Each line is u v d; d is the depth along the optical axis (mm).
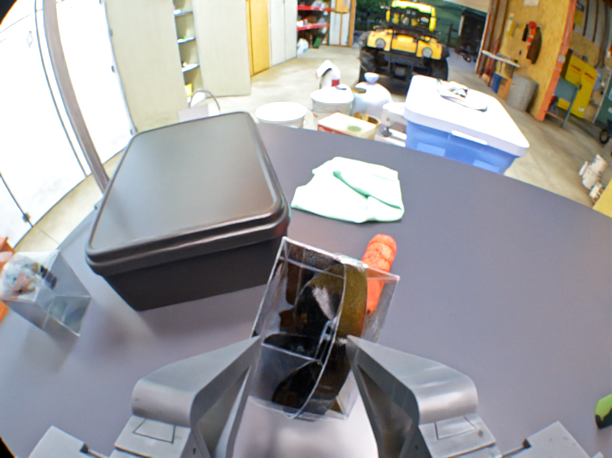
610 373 190
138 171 295
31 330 223
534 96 3439
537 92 3322
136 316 267
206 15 2166
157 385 60
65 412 168
